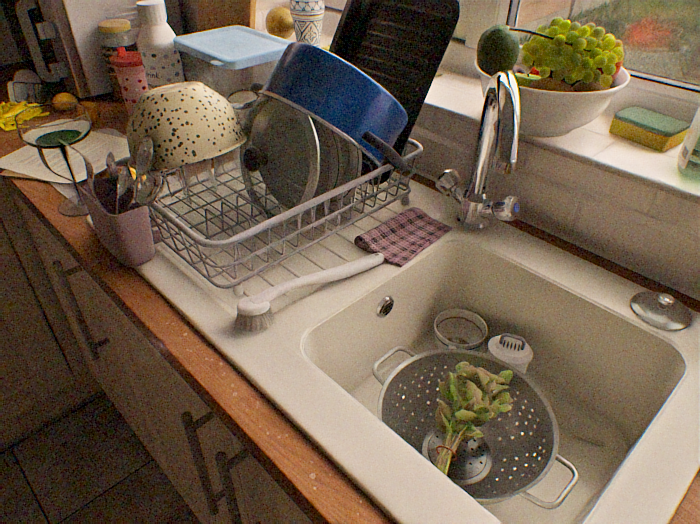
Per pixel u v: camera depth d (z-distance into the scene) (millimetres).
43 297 1384
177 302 725
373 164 915
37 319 1400
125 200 800
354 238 863
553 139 833
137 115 759
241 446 684
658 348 689
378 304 780
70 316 1391
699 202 696
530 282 798
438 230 858
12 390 1449
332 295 739
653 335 688
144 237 752
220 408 604
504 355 790
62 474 1504
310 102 745
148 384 1016
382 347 842
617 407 770
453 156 966
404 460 537
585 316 751
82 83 1303
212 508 820
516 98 626
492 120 767
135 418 1354
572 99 745
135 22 1324
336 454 541
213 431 763
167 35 1092
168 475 1312
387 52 946
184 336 685
